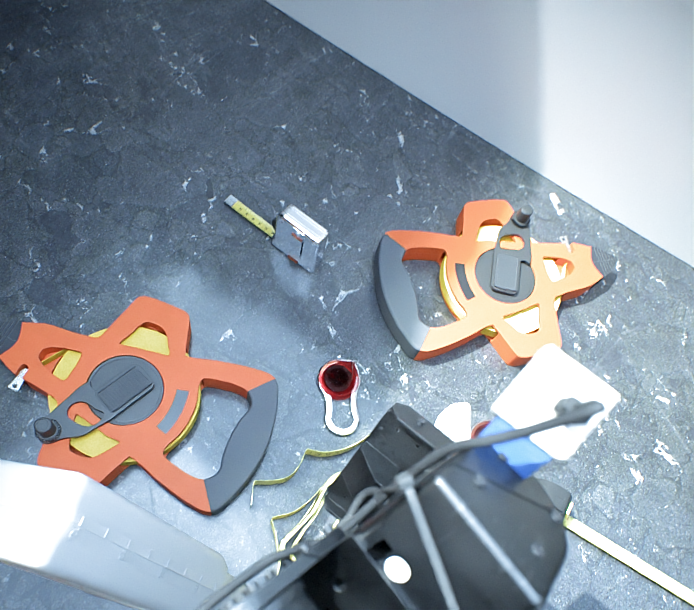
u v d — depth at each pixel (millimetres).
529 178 788
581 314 730
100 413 582
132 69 753
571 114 707
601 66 648
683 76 614
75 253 661
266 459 616
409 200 749
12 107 710
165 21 785
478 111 770
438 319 700
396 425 343
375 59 795
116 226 679
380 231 728
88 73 741
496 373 687
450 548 222
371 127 778
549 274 718
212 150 731
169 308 627
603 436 680
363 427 643
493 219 727
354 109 784
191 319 655
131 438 578
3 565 550
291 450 623
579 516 645
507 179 782
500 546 214
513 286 689
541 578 218
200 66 770
